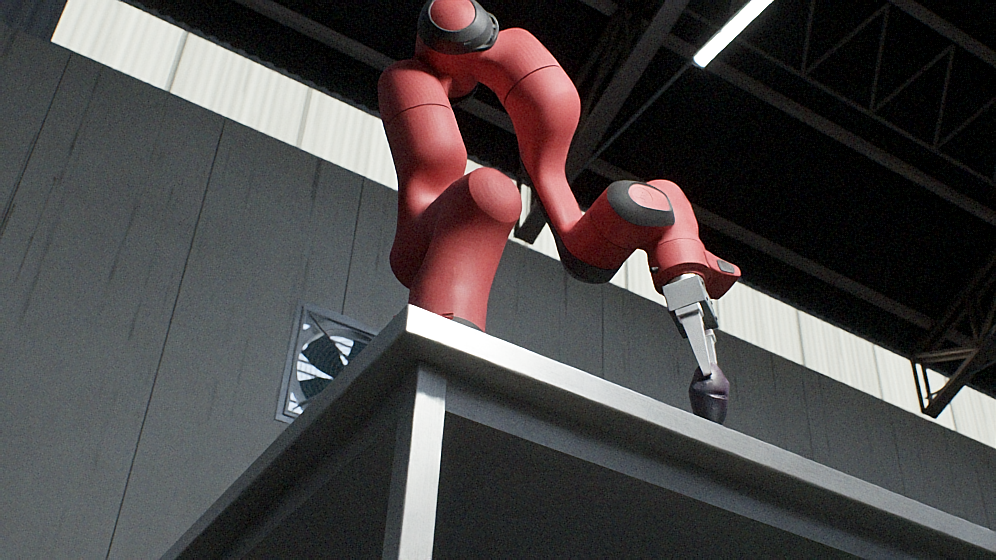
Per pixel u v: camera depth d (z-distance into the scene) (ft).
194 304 25.180
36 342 22.777
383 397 4.540
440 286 5.183
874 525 5.233
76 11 27.801
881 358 38.829
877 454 35.685
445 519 5.380
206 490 23.119
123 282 24.510
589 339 31.352
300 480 5.089
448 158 5.642
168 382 23.884
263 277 26.545
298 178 28.658
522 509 5.263
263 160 28.343
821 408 35.345
